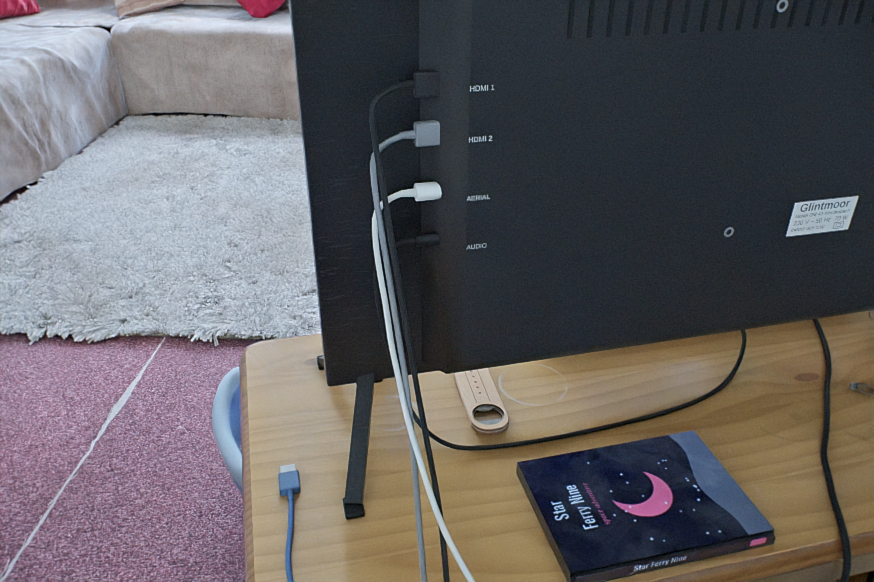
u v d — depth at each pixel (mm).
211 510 1375
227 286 2042
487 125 568
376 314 687
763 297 735
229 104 3346
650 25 558
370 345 703
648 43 565
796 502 674
